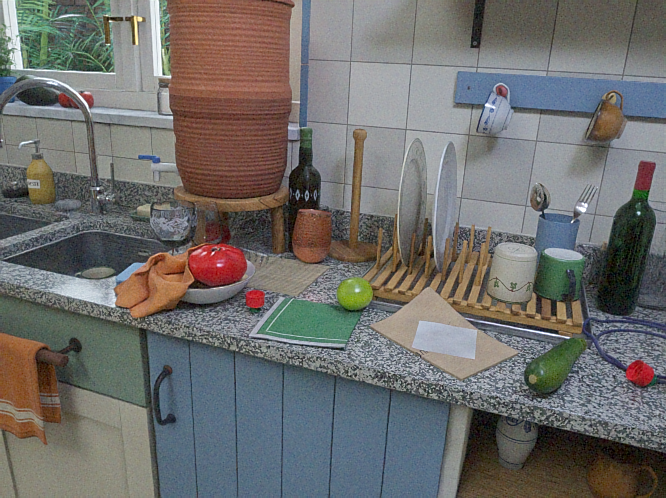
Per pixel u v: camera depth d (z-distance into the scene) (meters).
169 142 1.547
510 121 1.212
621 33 1.086
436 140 1.282
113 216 1.555
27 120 1.713
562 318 0.932
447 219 1.184
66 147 1.688
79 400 1.150
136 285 0.994
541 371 0.748
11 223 1.641
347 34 1.281
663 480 0.988
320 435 0.945
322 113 1.361
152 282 0.983
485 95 1.197
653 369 0.800
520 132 1.211
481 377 0.818
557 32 1.127
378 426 0.896
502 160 1.243
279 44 1.120
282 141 1.203
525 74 1.172
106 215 1.561
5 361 1.076
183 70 1.097
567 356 0.810
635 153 1.142
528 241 1.264
